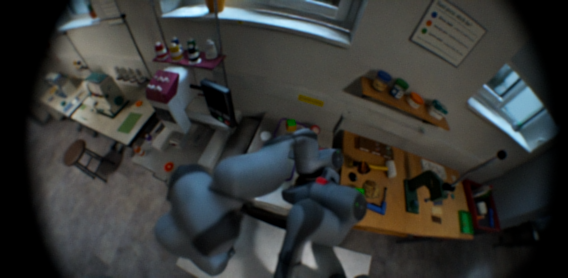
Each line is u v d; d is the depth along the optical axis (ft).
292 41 2.369
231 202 0.977
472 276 4.222
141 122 3.141
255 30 2.308
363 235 4.982
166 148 3.138
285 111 3.787
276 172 1.209
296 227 1.137
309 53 2.486
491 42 1.292
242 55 2.755
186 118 2.418
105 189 4.106
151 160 2.926
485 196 3.121
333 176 1.710
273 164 1.215
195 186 0.969
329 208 1.395
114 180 4.367
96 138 4.974
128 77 3.102
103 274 2.746
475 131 2.601
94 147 4.751
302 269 2.540
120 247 3.364
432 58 1.907
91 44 2.701
